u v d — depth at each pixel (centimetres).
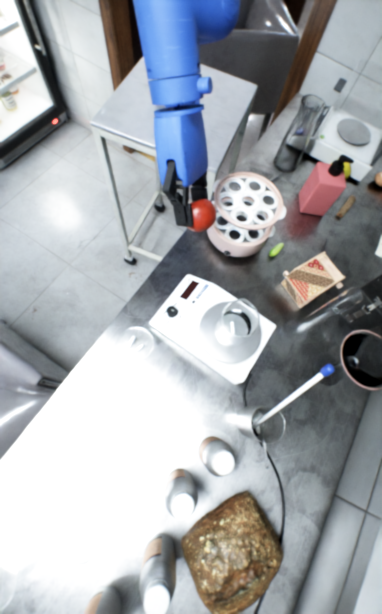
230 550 46.6
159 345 65.9
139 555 51.4
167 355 65.3
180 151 40.1
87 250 170.9
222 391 63.8
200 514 54.8
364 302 64.7
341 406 65.8
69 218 177.4
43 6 146.2
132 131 85.9
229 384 64.6
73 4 136.5
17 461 54.4
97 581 49.4
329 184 74.0
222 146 88.2
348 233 84.8
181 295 66.3
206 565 46.4
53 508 52.4
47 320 153.0
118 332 65.8
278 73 168.1
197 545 48.4
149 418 60.0
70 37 152.5
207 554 47.1
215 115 93.0
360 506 51.4
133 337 64.6
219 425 61.2
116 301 161.6
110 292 163.1
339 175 74.7
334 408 65.4
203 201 48.8
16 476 53.5
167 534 53.1
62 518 52.0
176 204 45.6
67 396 59.6
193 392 63.0
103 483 54.8
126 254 159.6
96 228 177.1
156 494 55.2
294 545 54.8
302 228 83.3
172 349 65.9
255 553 46.6
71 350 148.9
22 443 55.5
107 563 50.5
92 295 161.2
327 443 62.4
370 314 64.8
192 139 41.3
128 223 181.2
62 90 189.3
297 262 78.8
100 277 165.7
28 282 159.3
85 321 155.4
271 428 57.2
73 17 142.1
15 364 76.5
